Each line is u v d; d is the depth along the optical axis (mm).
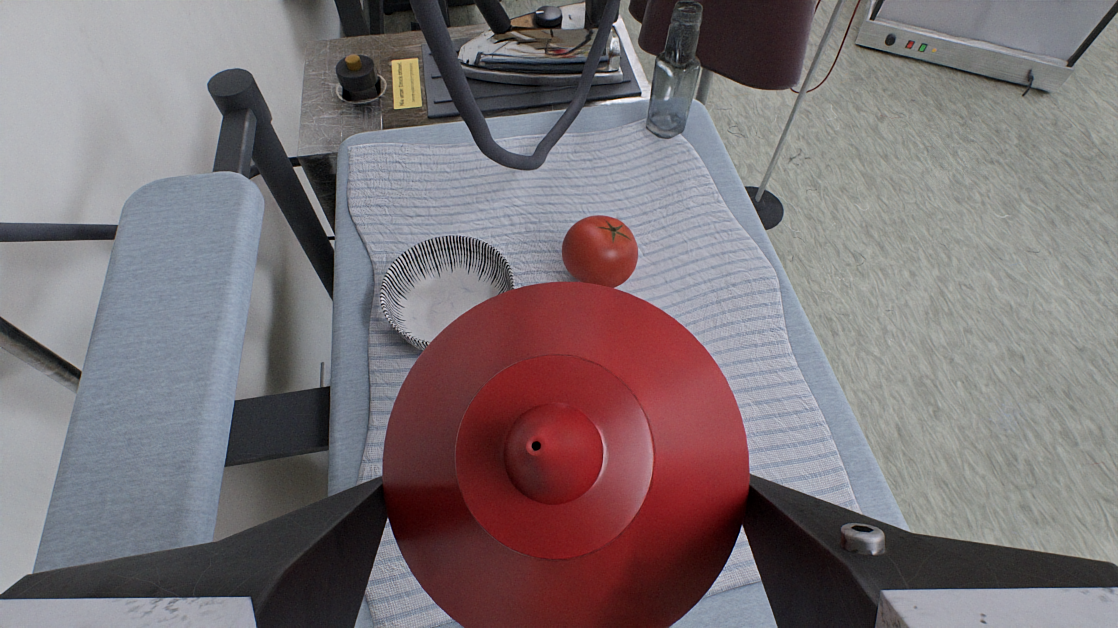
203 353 360
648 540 107
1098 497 1335
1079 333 1567
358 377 468
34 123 456
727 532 117
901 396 1468
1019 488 1345
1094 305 1615
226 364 361
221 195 430
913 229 1760
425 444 118
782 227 1763
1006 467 1372
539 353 115
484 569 110
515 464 85
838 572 85
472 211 562
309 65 770
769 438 440
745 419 449
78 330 471
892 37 2153
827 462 429
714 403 121
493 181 583
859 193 1838
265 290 872
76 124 505
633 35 2285
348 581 109
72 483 317
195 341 364
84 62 528
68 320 461
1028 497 1335
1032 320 1589
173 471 320
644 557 108
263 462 778
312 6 1435
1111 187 1855
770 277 516
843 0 1247
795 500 113
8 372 398
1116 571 80
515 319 126
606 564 106
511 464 91
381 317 496
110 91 561
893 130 1995
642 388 112
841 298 1626
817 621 92
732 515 118
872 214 1792
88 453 326
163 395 344
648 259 531
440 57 303
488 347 121
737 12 1048
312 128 704
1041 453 1390
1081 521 1307
